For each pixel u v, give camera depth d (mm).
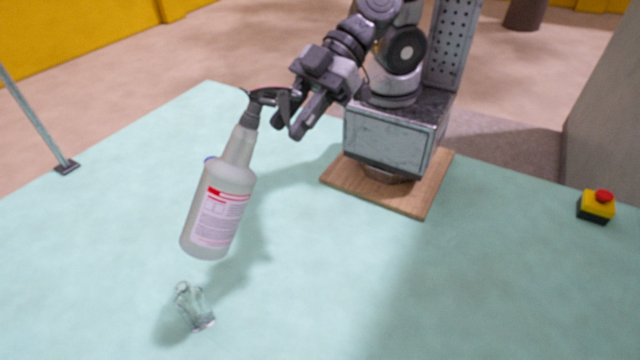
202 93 1491
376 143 935
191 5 5332
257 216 962
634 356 672
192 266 846
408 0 738
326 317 744
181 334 723
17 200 1030
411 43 787
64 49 4003
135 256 872
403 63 817
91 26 4178
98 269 846
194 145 1214
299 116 478
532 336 704
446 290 784
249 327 731
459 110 2993
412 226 923
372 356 683
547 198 988
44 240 916
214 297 784
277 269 834
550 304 754
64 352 702
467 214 950
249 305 768
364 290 788
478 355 680
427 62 927
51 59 3921
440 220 936
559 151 2546
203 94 1484
